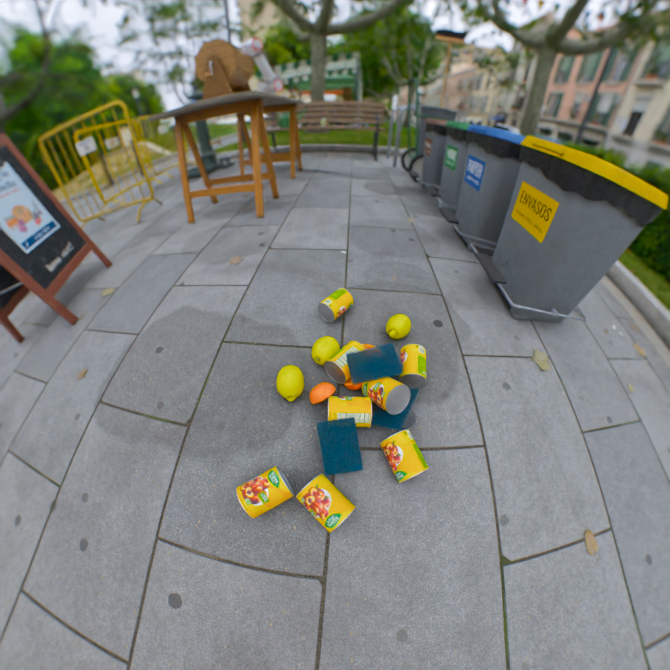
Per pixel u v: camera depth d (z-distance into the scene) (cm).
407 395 54.8
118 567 30.1
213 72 85.3
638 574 22.1
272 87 156.1
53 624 17.4
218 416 58.9
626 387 58.9
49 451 44.3
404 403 54.9
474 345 75.0
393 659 23.1
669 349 69.5
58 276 75.4
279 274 100.2
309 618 29.3
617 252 50.1
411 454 46.2
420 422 58.3
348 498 46.6
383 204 159.4
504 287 86.6
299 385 59.6
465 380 66.2
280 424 58.3
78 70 769.5
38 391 57.2
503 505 42.3
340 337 77.3
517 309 80.2
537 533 36.2
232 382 66.0
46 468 40.7
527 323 82.2
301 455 53.1
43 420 50.3
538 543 34.6
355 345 65.6
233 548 38.1
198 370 68.3
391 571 35.7
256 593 32.1
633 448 43.8
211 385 65.1
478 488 45.9
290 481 49.0
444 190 148.0
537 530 36.7
